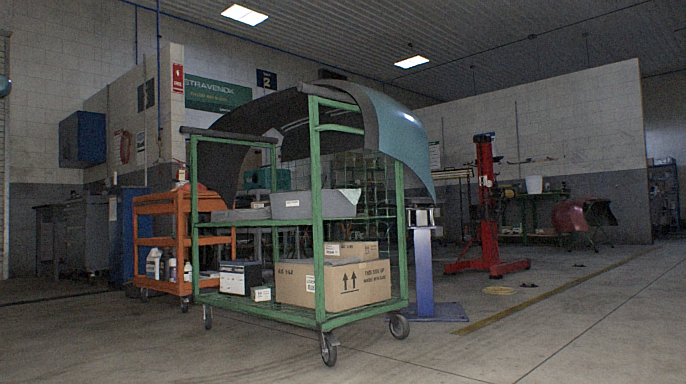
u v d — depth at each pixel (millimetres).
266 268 4279
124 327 2655
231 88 8011
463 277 4187
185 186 3311
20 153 5661
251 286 2454
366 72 10861
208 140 2666
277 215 2126
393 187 10334
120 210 4247
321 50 9355
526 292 3307
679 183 11161
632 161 7008
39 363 2011
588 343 2008
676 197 10843
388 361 1862
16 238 5572
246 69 8283
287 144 2897
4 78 2380
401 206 2245
